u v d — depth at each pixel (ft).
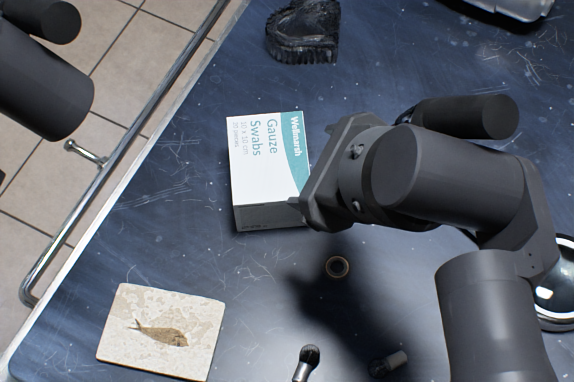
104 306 3.342
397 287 3.360
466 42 3.856
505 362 1.845
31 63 2.271
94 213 6.275
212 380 3.211
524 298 1.960
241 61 3.827
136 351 3.230
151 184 3.568
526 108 3.703
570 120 3.675
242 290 3.363
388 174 2.161
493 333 1.893
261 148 3.353
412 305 3.327
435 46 3.849
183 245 3.448
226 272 3.396
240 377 3.215
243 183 3.288
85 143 6.530
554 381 1.858
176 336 3.254
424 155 2.065
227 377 3.215
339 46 3.855
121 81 6.767
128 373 3.227
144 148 3.787
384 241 3.444
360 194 2.430
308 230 3.469
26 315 5.947
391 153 2.170
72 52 6.892
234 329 3.295
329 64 3.814
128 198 3.542
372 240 3.447
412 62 3.813
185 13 7.046
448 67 3.799
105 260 3.425
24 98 2.287
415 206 2.114
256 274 3.391
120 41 6.933
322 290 3.359
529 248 2.057
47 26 2.263
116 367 3.237
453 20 3.909
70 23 2.299
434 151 2.084
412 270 3.390
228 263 3.412
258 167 3.317
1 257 6.135
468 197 2.128
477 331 1.909
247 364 3.236
